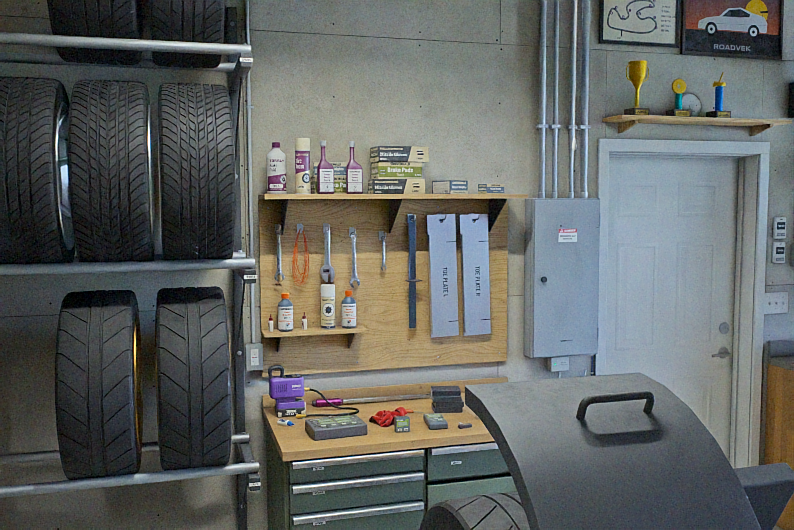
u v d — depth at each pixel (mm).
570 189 3833
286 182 3485
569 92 3841
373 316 3625
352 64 3527
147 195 2636
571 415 1412
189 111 2707
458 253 3720
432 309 3643
